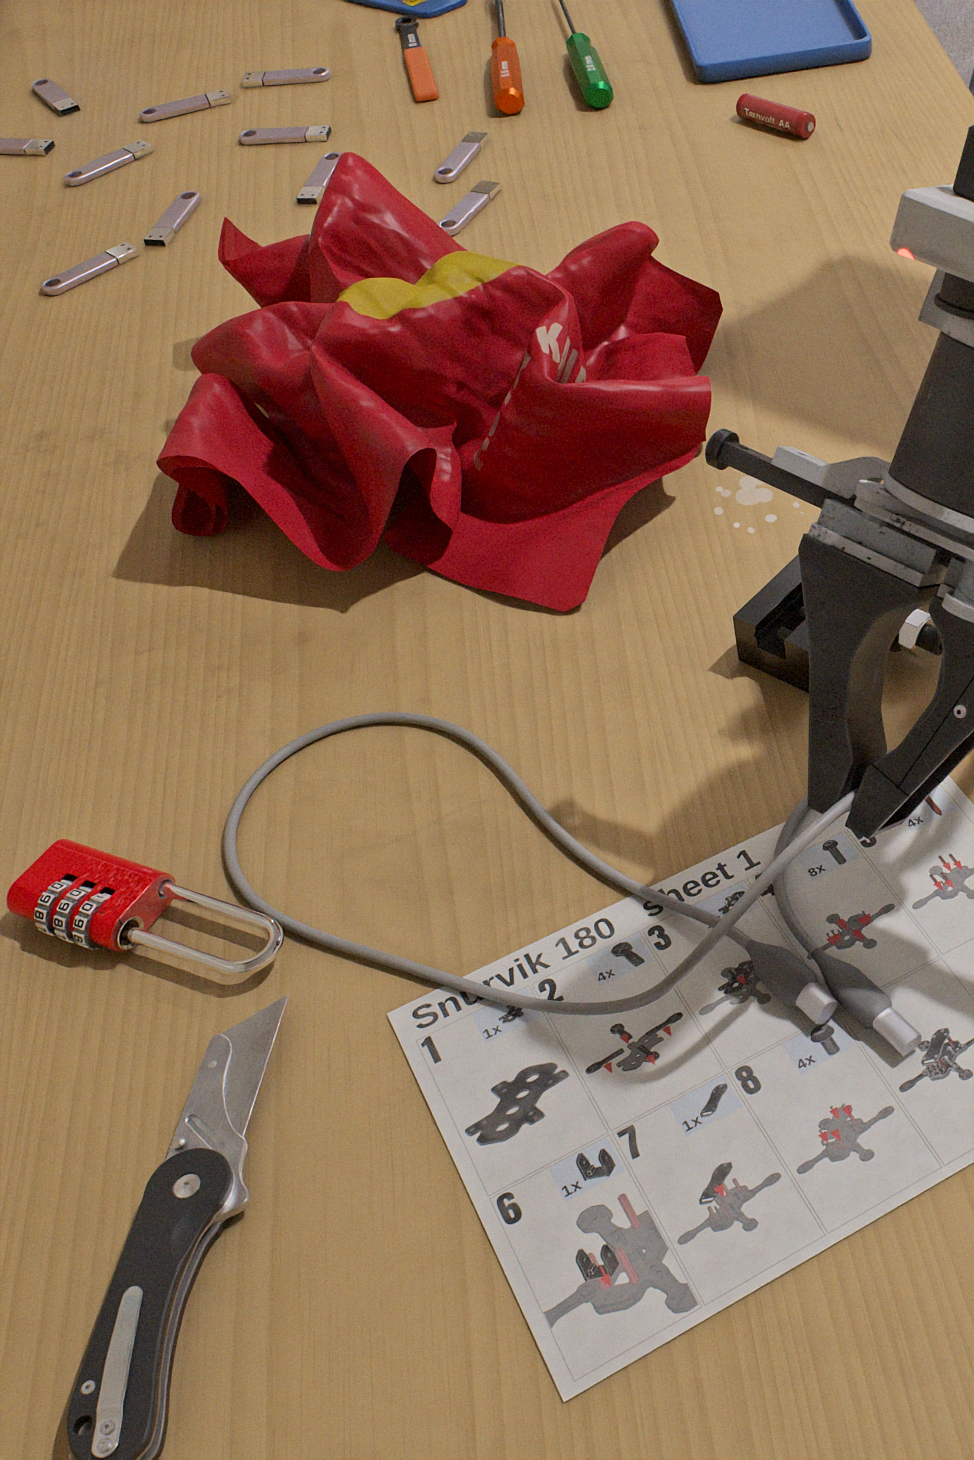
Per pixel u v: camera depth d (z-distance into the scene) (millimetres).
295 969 584
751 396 813
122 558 746
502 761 643
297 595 724
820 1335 484
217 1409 477
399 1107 543
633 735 656
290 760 655
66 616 720
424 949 588
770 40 1085
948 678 512
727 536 739
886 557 518
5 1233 518
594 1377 478
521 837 622
